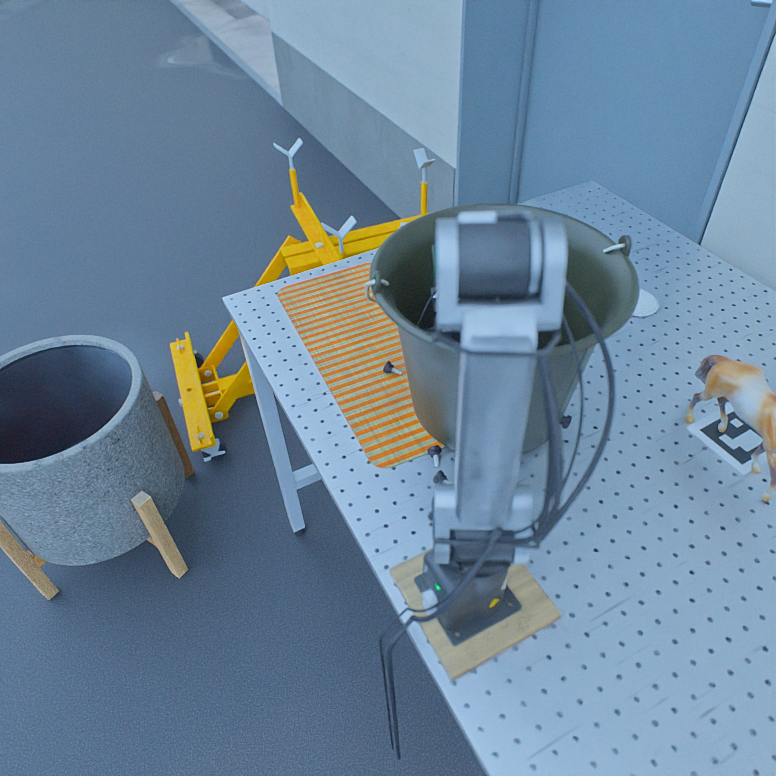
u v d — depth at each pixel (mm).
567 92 1960
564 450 874
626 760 606
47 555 1416
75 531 1348
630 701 643
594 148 1942
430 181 2407
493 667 671
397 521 803
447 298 464
